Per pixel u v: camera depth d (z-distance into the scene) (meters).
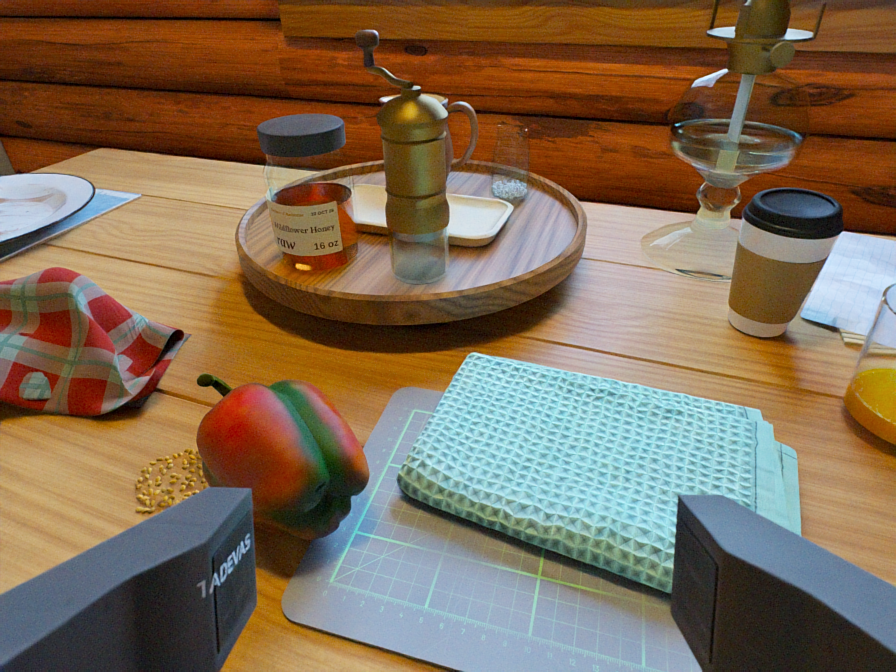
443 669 0.249
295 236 0.452
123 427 0.382
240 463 0.274
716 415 0.349
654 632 0.257
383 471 0.341
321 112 1.189
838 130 0.885
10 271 0.578
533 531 0.287
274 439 0.275
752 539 0.093
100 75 1.350
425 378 0.419
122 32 1.264
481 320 0.482
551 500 0.296
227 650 0.100
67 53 1.339
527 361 0.433
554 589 0.276
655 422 0.346
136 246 0.622
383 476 0.338
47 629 0.071
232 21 1.173
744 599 0.087
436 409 0.364
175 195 0.752
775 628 0.083
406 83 0.391
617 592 0.274
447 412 0.356
